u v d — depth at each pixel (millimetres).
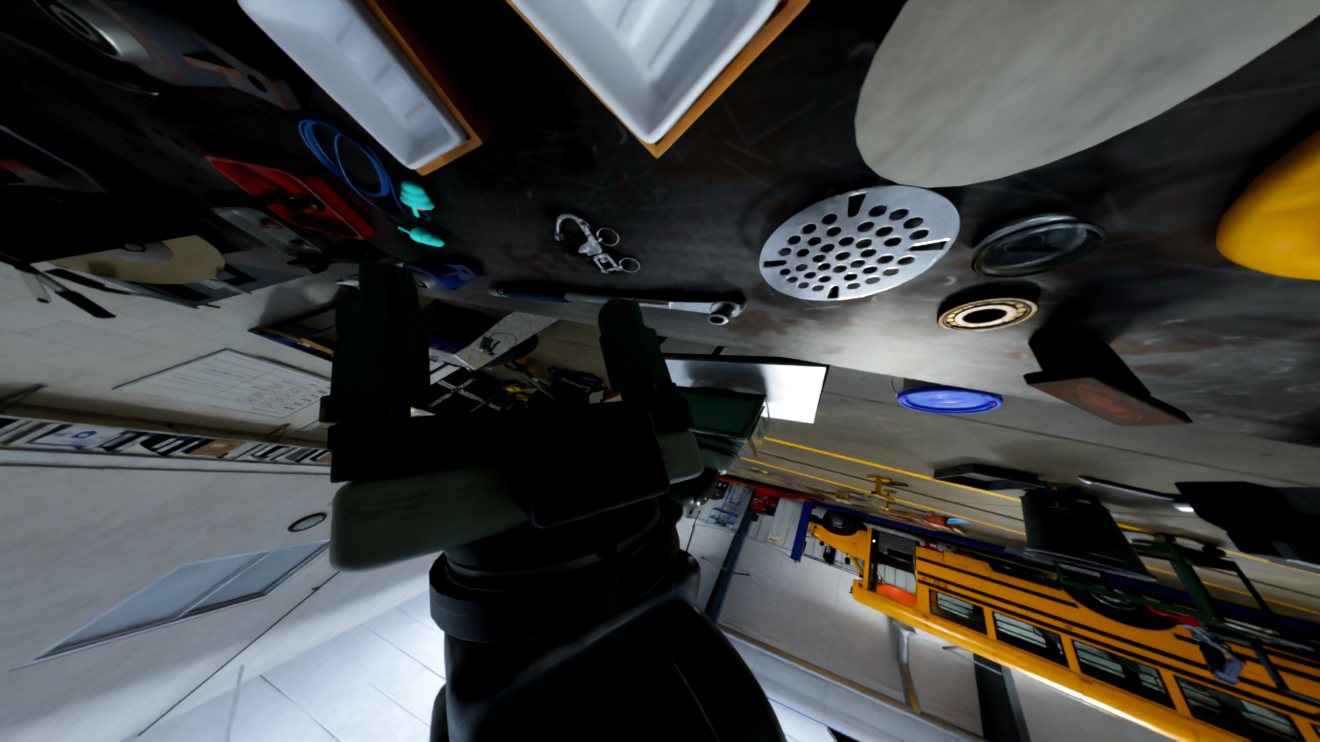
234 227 566
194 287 1694
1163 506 1928
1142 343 235
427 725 4196
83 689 2656
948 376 347
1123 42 89
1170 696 3985
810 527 8052
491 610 57
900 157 130
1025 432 1574
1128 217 166
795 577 9091
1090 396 200
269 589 3703
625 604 62
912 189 172
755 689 74
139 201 518
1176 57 89
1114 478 1765
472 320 1556
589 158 227
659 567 71
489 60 186
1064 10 87
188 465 2432
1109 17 86
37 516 1972
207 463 2523
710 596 8780
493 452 70
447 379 4219
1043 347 248
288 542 3527
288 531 3456
